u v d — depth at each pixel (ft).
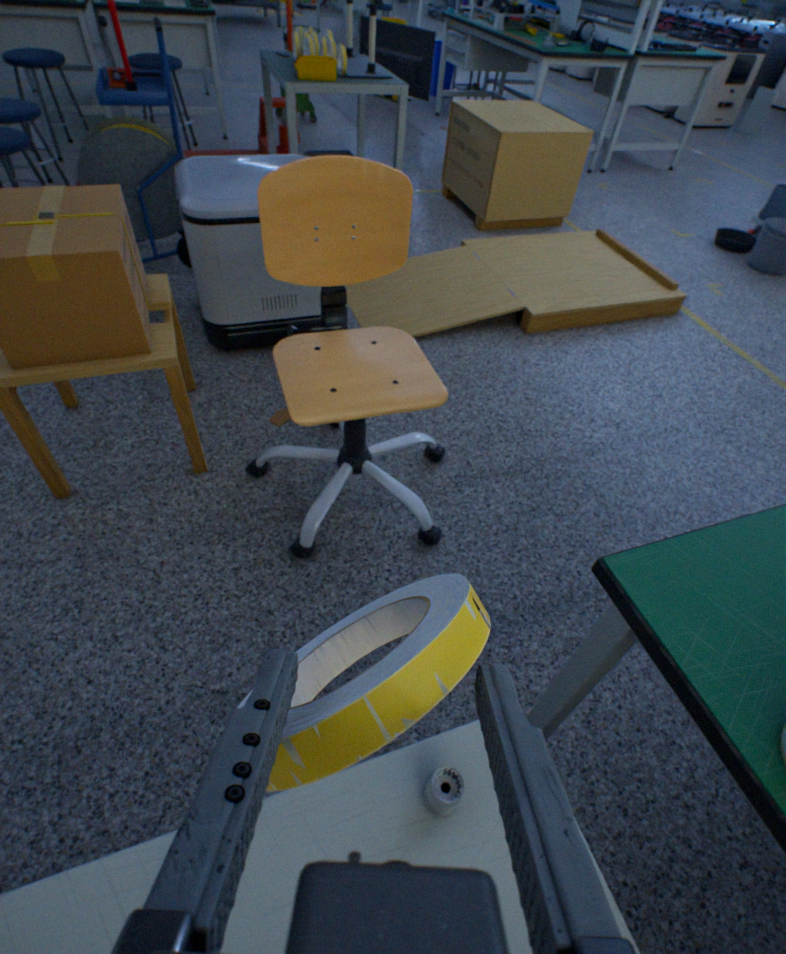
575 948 0.337
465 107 10.396
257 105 16.013
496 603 4.790
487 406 6.769
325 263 4.569
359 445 5.055
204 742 3.806
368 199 4.275
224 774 0.447
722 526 2.175
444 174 11.735
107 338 4.328
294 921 0.247
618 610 1.963
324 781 1.561
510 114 10.298
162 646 4.266
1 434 5.737
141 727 3.840
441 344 7.685
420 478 5.793
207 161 6.591
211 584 4.688
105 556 4.797
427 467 5.919
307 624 4.500
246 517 5.231
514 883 1.430
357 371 4.470
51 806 3.469
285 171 3.920
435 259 9.034
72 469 5.477
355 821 1.499
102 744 3.744
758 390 7.529
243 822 0.413
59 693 3.955
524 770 0.480
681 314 8.931
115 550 4.849
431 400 4.300
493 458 6.108
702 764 3.979
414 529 5.299
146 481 5.446
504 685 0.603
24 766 3.612
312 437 6.104
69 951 1.269
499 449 6.223
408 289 8.440
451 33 15.053
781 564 2.062
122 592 4.565
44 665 4.087
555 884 0.380
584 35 12.780
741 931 3.312
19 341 4.111
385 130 15.258
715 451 6.519
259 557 4.923
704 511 5.798
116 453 5.682
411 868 0.275
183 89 16.616
